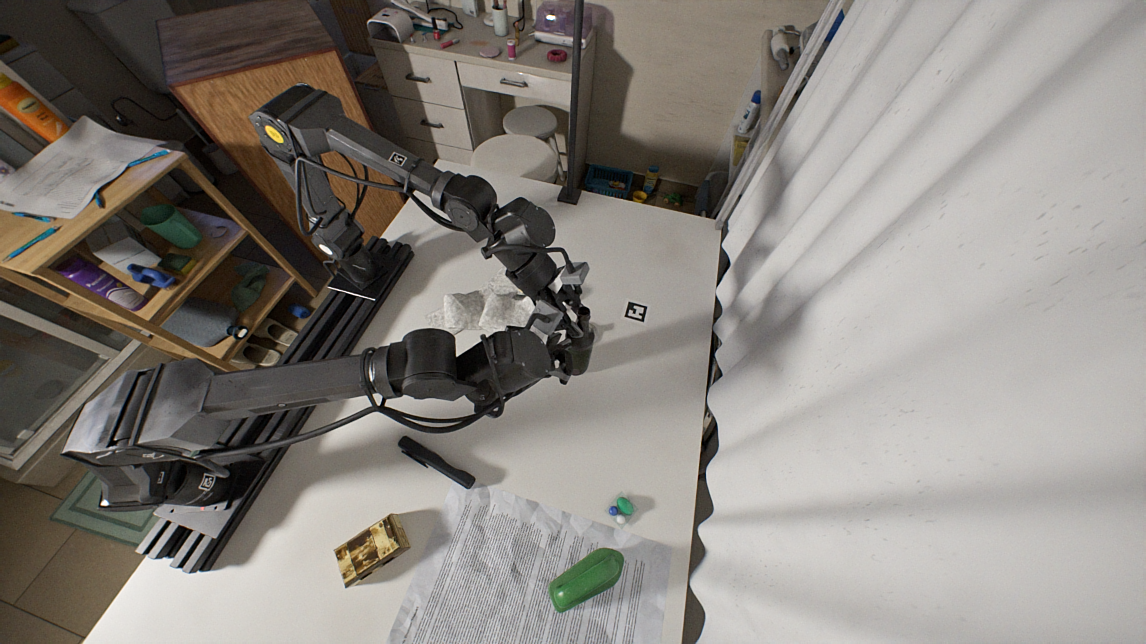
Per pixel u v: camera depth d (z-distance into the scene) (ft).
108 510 1.590
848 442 1.181
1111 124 0.703
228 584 1.949
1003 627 0.675
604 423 2.448
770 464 1.611
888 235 1.211
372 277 2.779
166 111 7.134
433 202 1.648
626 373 2.635
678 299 2.976
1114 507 0.568
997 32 1.032
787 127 2.533
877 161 1.434
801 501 1.410
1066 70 0.811
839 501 1.205
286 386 1.136
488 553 2.057
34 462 4.336
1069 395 0.669
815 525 1.206
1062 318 0.709
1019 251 0.843
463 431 2.394
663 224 3.399
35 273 3.062
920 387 0.974
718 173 6.766
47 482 4.476
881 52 1.527
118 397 1.121
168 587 1.933
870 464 1.104
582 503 2.201
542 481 2.256
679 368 2.667
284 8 4.769
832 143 1.777
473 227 1.696
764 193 2.661
